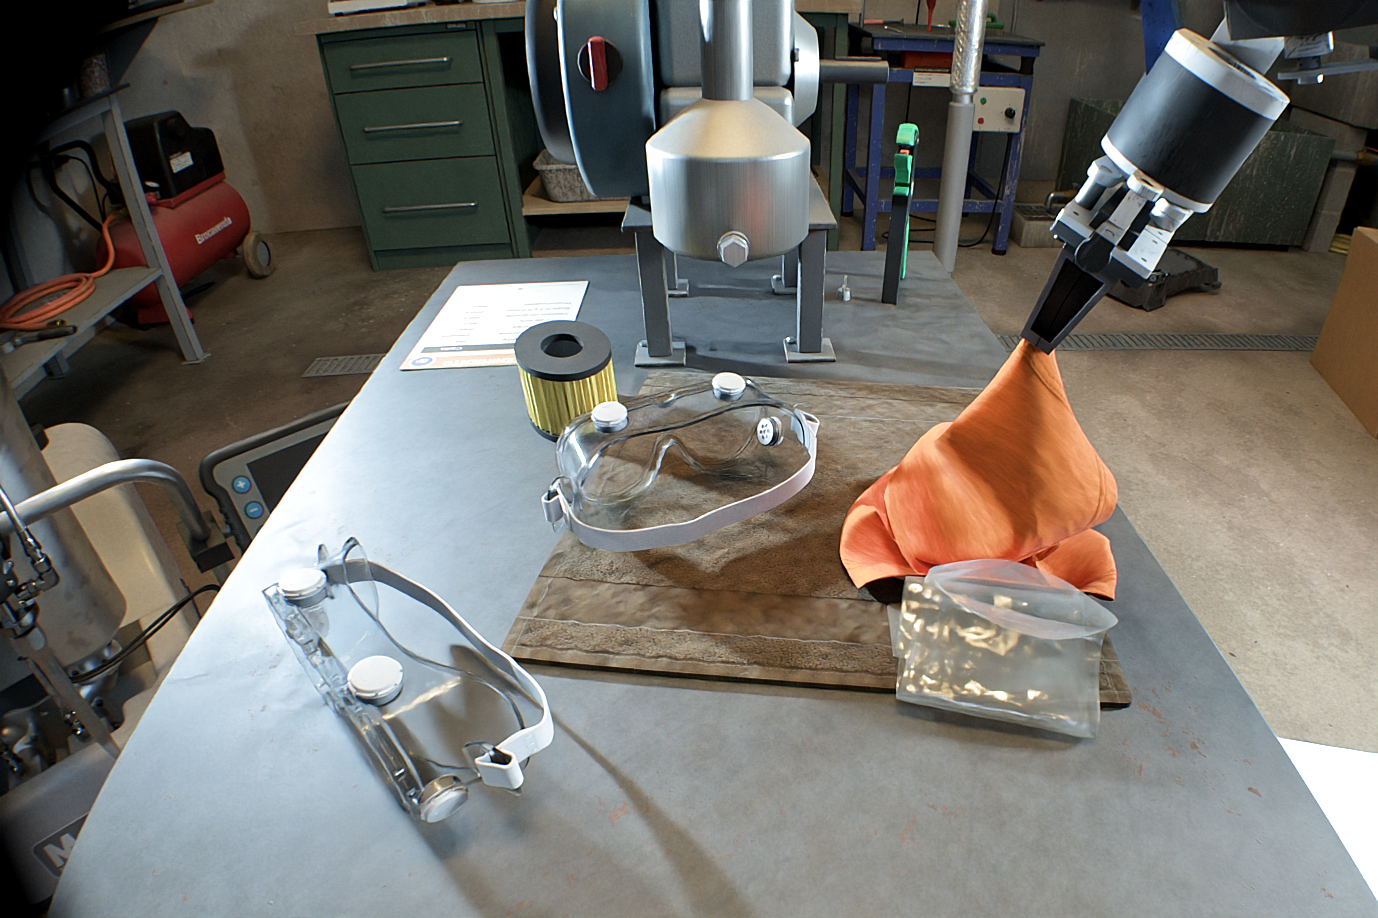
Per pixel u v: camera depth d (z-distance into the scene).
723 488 0.528
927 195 3.336
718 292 0.832
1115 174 0.313
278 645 0.405
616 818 0.332
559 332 0.595
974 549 0.438
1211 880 0.312
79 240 2.149
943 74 2.473
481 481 0.535
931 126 3.156
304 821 0.321
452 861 0.312
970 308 0.812
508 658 0.375
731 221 0.515
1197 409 1.946
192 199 2.290
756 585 0.449
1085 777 0.354
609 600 0.436
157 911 0.280
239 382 1.968
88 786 0.809
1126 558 0.484
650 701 0.385
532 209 2.577
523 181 2.745
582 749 0.360
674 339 0.731
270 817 0.321
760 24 0.552
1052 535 0.429
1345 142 2.871
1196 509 1.590
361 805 0.330
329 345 2.151
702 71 0.502
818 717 0.379
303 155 2.910
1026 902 0.306
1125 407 1.940
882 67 0.623
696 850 0.322
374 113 2.313
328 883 0.299
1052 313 0.369
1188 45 0.270
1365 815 0.494
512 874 0.309
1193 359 2.193
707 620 0.425
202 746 0.348
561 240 2.919
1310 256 3.119
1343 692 1.190
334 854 0.310
